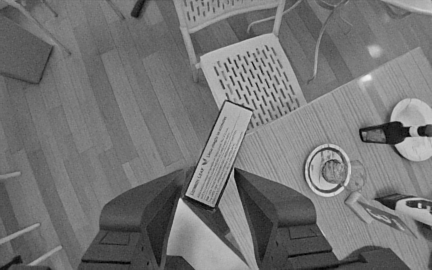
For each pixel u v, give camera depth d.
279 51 0.673
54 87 1.097
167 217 0.100
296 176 0.337
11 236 0.855
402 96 0.355
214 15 0.558
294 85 0.663
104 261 0.051
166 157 1.075
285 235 0.062
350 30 1.173
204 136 1.089
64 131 1.075
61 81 1.102
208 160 0.123
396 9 1.201
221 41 1.141
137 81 1.110
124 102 1.097
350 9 1.189
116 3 1.156
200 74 1.120
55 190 1.042
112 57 1.121
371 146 0.344
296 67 1.137
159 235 0.090
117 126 1.084
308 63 1.142
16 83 1.095
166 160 1.074
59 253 1.008
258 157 0.338
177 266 0.482
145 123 1.089
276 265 0.064
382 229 0.330
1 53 0.826
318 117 0.347
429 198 0.337
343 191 0.336
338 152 0.329
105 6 1.153
